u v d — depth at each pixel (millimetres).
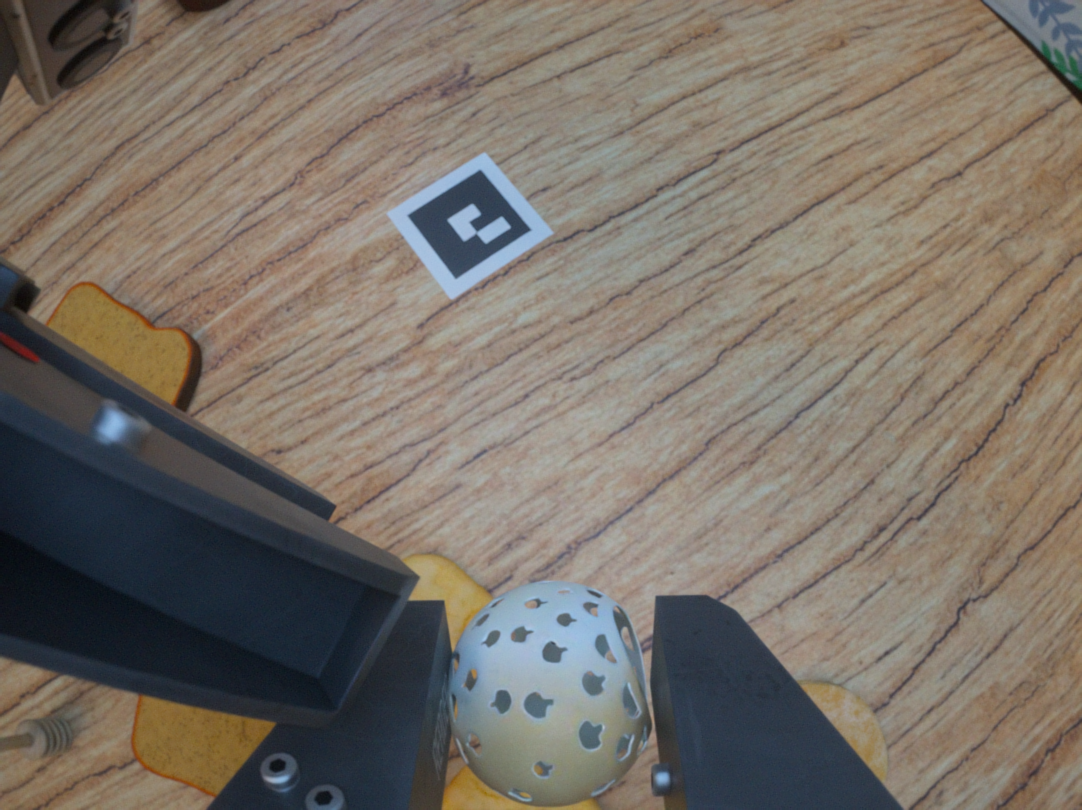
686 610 141
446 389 360
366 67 413
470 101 405
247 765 109
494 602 155
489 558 340
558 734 125
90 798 305
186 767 300
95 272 380
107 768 310
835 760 107
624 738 158
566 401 359
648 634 330
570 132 399
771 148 397
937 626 329
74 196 394
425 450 353
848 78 411
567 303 372
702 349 365
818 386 360
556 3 425
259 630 101
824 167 394
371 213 386
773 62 414
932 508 344
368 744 114
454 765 315
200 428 131
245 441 354
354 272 377
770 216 385
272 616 101
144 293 376
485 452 352
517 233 382
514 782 127
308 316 371
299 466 351
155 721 305
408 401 359
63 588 78
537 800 128
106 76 419
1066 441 352
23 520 81
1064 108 412
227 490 82
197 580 95
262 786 105
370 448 353
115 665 69
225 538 97
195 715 306
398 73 411
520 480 349
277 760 107
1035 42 424
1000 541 339
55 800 304
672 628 137
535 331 368
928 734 315
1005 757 310
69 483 84
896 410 357
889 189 391
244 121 404
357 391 360
